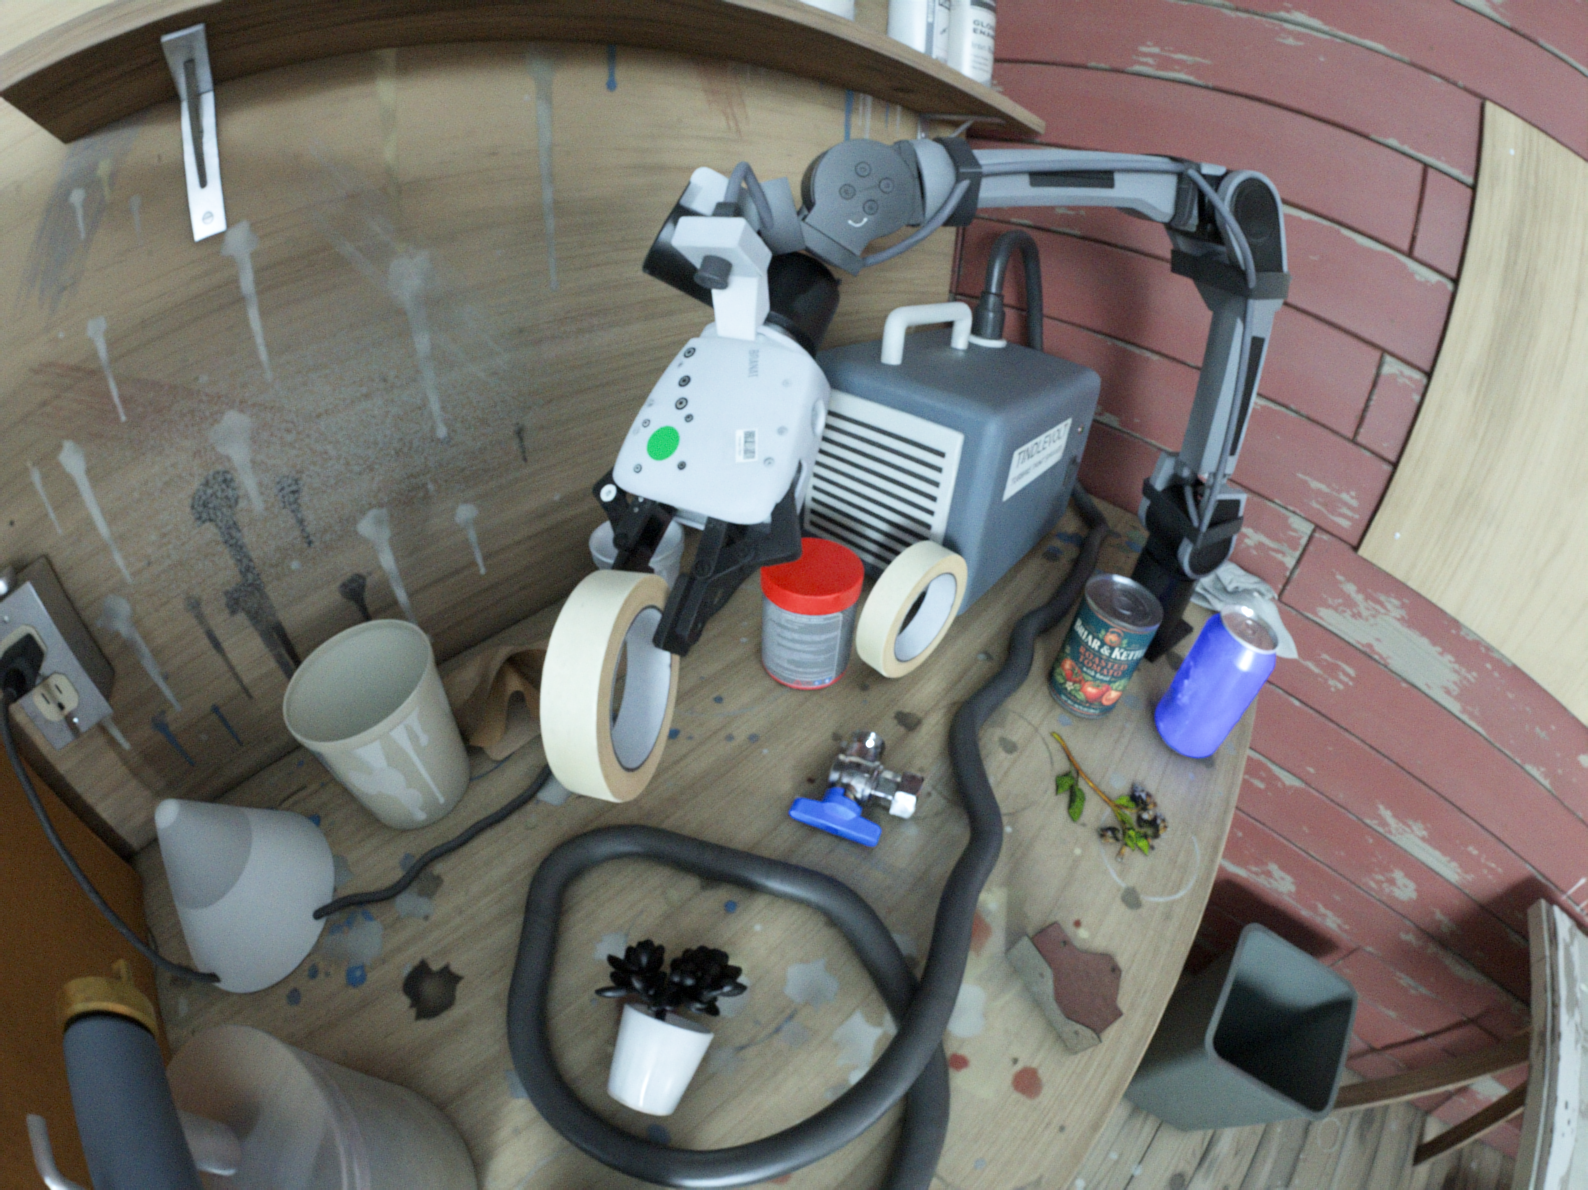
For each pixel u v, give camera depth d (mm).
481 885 314
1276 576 619
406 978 258
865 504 509
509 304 362
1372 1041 616
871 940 286
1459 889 457
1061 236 629
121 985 79
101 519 192
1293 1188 501
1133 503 743
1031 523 555
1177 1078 637
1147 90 433
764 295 274
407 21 163
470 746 398
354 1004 236
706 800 379
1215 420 370
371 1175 111
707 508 288
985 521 448
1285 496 569
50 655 157
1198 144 433
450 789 346
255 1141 90
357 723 351
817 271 300
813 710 445
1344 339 426
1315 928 709
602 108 319
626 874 332
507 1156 191
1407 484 423
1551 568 277
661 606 287
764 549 290
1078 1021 255
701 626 302
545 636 498
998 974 285
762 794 384
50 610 158
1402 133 234
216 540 268
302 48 141
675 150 382
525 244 345
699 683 462
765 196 264
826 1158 207
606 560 443
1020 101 550
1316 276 416
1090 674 414
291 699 286
